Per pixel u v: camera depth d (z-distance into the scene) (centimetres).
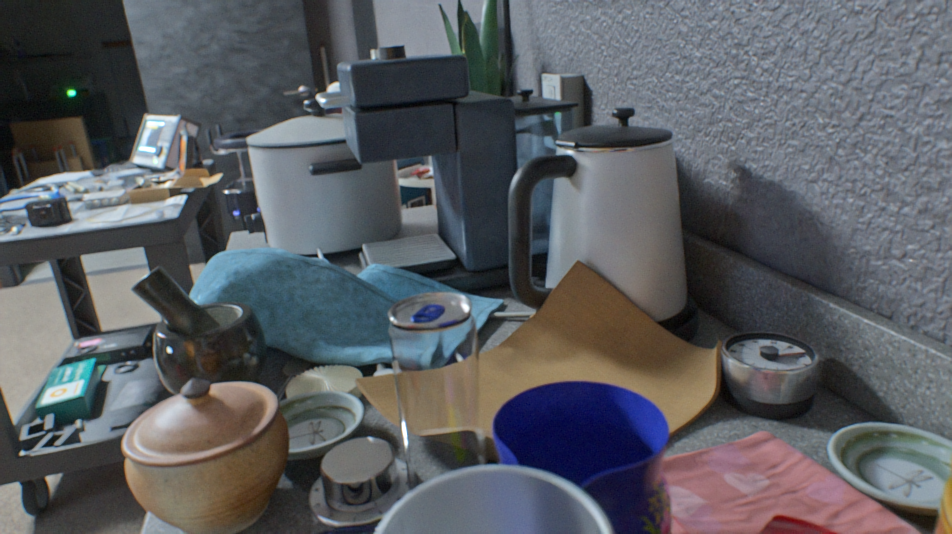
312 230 102.7
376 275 83.0
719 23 68.3
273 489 46.7
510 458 32.4
